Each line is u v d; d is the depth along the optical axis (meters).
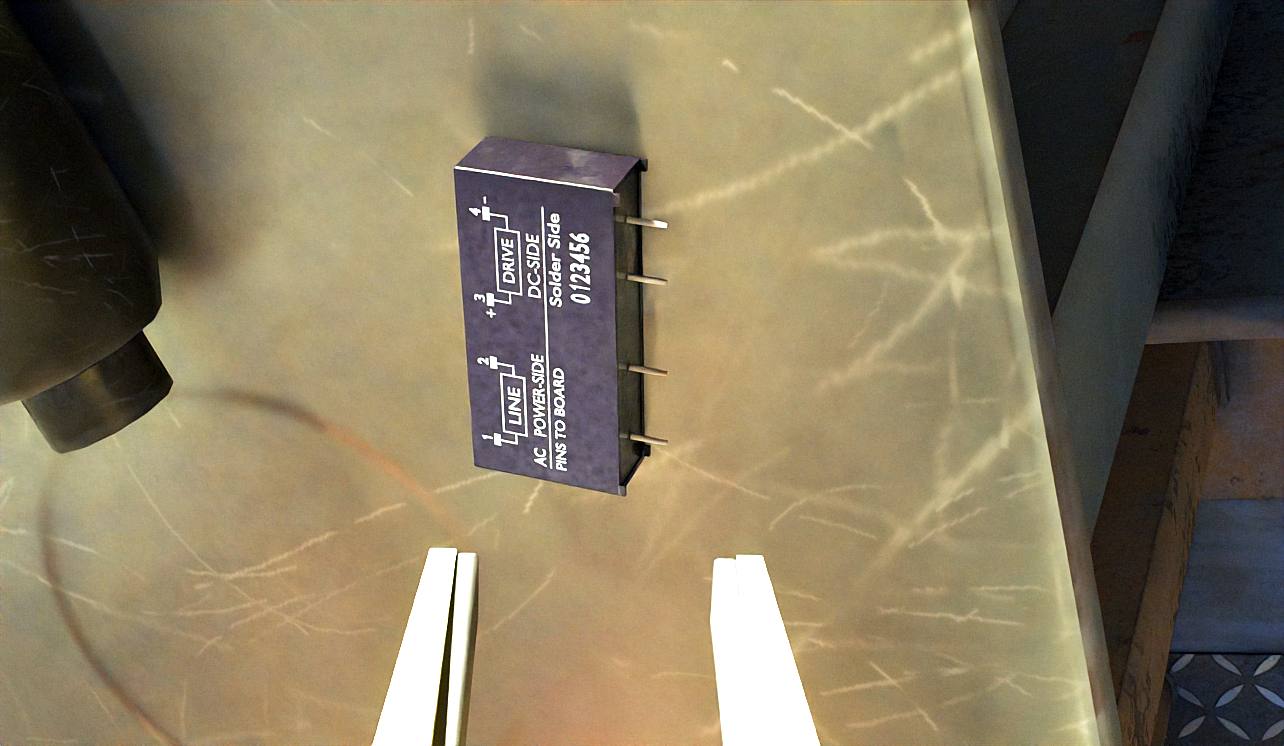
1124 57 0.491
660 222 0.220
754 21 0.209
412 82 0.228
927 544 0.237
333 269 0.246
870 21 0.204
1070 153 0.444
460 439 0.254
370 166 0.236
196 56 0.237
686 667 0.261
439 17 0.222
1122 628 0.932
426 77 0.227
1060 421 0.227
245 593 0.284
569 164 0.221
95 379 0.241
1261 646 1.307
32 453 0.284
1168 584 1.000
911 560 0.239
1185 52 0.530
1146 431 1.087
